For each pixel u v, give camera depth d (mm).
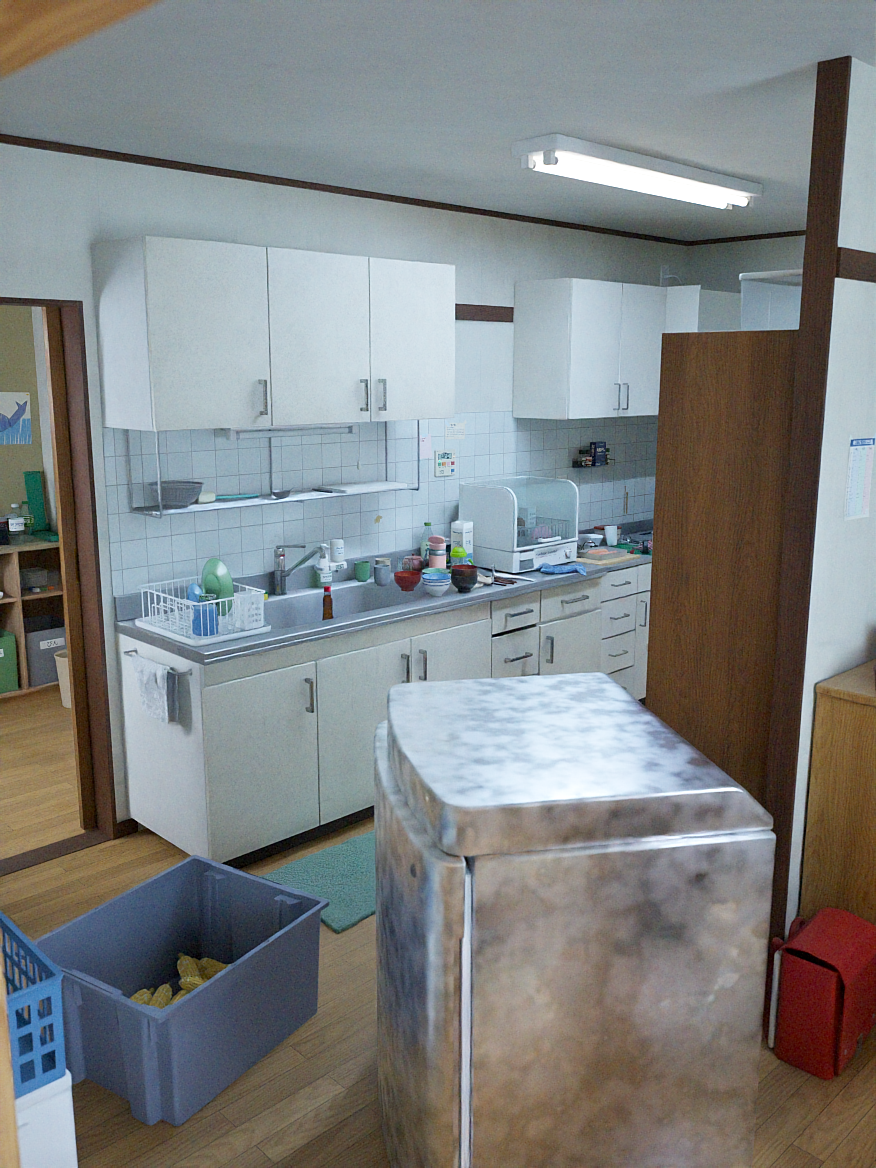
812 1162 2251
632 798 1800
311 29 2162
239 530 3962
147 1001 2767
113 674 3685
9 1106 1000
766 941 1896
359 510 4369
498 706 2266
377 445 4386
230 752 3381
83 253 3386
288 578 4136
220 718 3334
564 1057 1863
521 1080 1856
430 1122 1867
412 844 1835
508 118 2929
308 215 3978
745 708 2831
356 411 3822
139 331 3245
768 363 2642
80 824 3855
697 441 2822
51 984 1774
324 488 4115
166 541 3749
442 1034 1815
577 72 2472
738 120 2946
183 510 3559
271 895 2795
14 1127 1007
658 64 2405
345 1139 2314
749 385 2688
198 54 2337
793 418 2545
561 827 1785
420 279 3947
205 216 3674
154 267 3180
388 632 3825
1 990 977
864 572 2809
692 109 2822
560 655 4551
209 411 3389
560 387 4724
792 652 2635
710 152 3383
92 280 3420
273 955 2551
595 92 2650
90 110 2849
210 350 3359
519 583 4300
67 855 3656
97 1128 2346
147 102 2762
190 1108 2373
